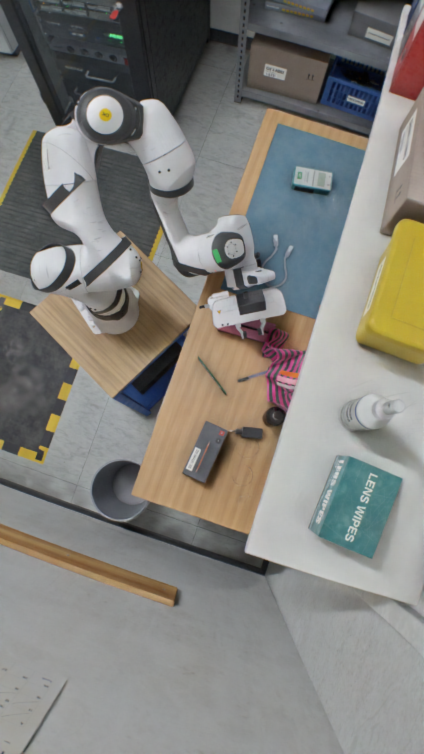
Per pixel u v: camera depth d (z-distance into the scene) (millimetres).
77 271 982
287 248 1332
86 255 974
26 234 2241
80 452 2101
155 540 1955
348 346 763
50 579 1144
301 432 743
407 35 791
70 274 982
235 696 856
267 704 859
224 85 2370
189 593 1408
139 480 1241
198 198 2275
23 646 784
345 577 712
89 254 970
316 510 715
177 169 933
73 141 860
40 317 1360
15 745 525
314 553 717
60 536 1547
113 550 1599
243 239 1100
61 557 1282
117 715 677
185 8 1827
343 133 1389
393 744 619
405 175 705
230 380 1280
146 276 1379
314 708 894
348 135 1388
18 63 2393
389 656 738
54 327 1356
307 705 900
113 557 1518
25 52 1762
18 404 2125
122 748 600
